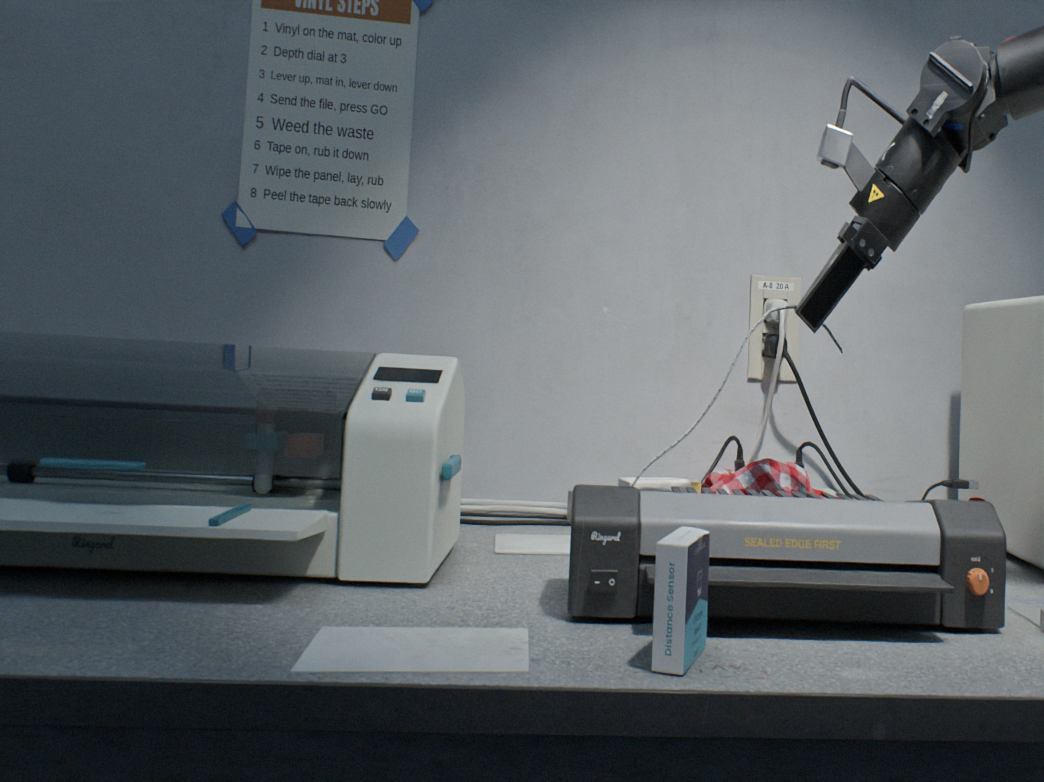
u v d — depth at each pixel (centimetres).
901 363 137.0
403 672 63.2
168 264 127.2
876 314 136.9
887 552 80.1
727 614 78.0
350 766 65.0
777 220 136.0
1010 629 82.2
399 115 131.0
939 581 77.7
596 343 132.6
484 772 65.9
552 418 131.6
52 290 125.6
